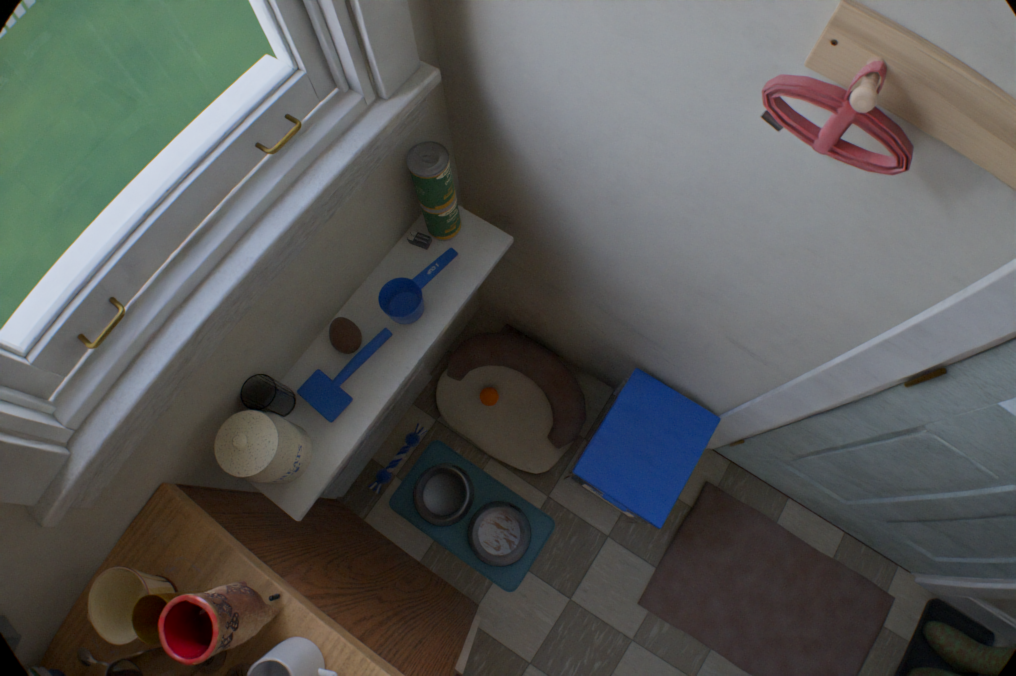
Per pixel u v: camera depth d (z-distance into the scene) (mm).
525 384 1727
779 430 1269
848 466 1218
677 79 610
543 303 1491
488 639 1513
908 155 447
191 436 815
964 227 525
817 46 458
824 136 483
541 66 723
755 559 1579
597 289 1213
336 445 930
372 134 741
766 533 1602
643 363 1428
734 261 836
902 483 1117
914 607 1513
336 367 981
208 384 786
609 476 1317
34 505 557
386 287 985
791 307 844
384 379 972
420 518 1633
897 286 661
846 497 1395
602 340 1463
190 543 767
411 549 1604
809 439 1209
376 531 1600
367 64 704
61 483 567
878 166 475
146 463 745
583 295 1286
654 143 723
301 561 916
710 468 1685
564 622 1529
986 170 443
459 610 1334
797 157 598
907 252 606
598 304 1279
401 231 1065
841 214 626
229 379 828
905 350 726
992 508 938
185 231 647
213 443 882
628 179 822
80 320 570
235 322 743
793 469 1449
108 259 577
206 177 630
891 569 1559
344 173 730
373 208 928
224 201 684
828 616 1511
